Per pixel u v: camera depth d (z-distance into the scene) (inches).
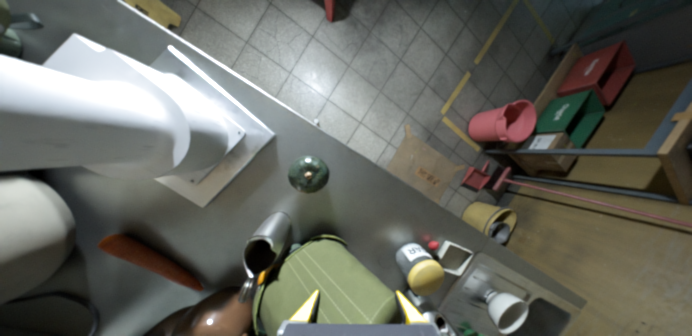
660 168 35.99
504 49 49.88
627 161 40.57
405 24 41.95
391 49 42.37
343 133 43.77
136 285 10.14
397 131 47.13
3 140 3.13
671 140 25.50
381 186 12.66
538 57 53.33
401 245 14.21
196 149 7.10
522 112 44.68
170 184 9.17
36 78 3.56
